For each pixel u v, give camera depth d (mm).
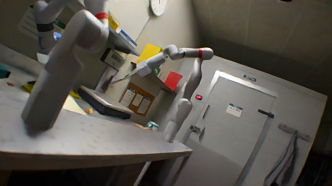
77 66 376
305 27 1576
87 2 453
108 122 759
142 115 2347
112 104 1066
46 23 539
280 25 1791
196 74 1109
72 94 999
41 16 502
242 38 2508
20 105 381
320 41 1602
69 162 328
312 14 1373
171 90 2288
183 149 1057
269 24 1889
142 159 603
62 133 391
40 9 496
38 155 259
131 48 1294
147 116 2512
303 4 1339
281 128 1884
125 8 1377
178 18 2153
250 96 2186
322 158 2516
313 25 1481
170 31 2122
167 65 2413
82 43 380
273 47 2260
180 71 2750
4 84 510
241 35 2449
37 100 328
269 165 1816
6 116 292
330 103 2617
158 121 2616
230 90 2326
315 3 1243
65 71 355
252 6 1780
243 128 2093
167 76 2547
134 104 2072
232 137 2113
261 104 2093
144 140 789
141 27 1650
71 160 331
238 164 1969
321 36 1532
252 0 1694
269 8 1658
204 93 2469
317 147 3230
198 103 2457
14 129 272
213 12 2287
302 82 2616
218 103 2337
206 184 2036
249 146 1989
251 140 2003
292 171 1680
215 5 2121
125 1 1343
